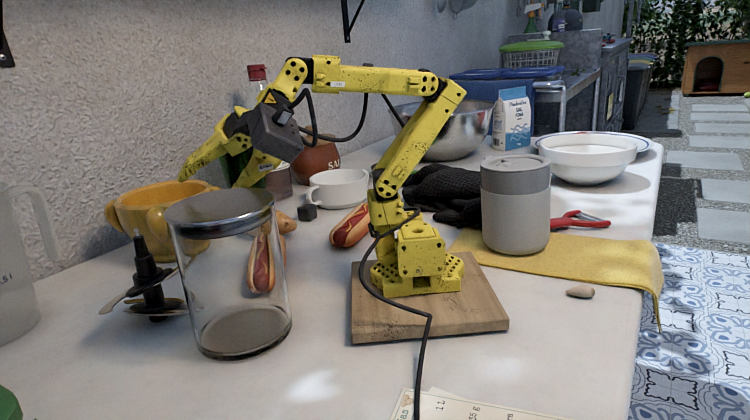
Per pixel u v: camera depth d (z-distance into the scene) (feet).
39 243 2.253
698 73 21.691
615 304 1.661
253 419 1.272
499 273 1.932
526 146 3.982
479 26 6.838
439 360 1.443
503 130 3.844
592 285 1.792
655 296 1.717
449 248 2.166
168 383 1.439
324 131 4.012
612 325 1.548
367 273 1.889
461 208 2.459
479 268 1.859
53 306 1.955
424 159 3.728
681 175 10.561
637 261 1.905
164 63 2.690
